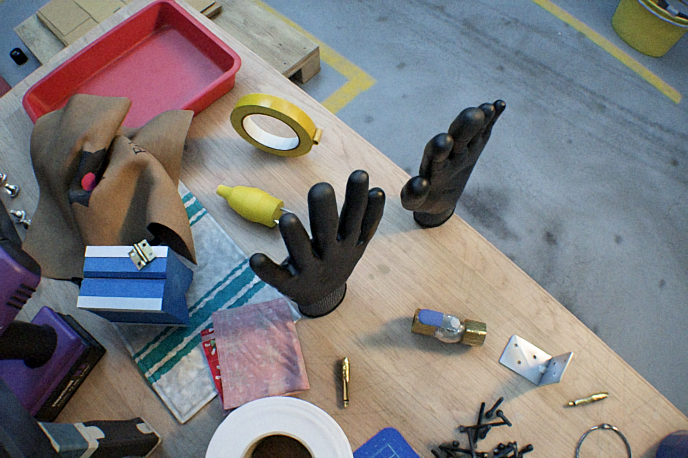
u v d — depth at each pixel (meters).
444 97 1.771
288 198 0.620
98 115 0.571
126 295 0.465
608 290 1.457
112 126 0.572
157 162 0.566
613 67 1.863
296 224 0.349
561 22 1.968
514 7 1.998
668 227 1.550
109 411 0.506
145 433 0.470
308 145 0.598
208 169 0.639
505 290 0.569
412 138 1.693
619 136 1.712
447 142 0.383
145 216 0.576
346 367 0.524
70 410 0.504
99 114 0.572
